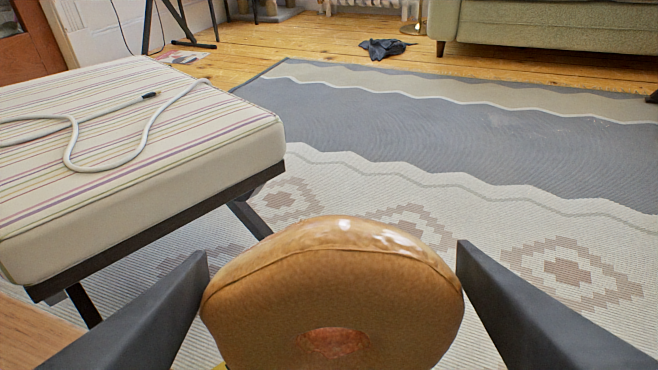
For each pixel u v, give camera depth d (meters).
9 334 0.311
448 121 1.534
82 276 0.559
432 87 1.813
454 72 1.969
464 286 0.137
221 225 1.087
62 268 0.527
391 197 1.158
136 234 0.592
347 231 0.115
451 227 1.045
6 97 0.799
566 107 1.590
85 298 0.733
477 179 1.215
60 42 2.045
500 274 0.114
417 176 1.241
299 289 0.113
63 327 0.313
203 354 0.777
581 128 1.445
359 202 1.145
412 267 0.115
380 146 1.400
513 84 1.802
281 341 0.133
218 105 0.733
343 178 1.248
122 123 0.689
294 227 0.124
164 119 0.691
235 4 3.089
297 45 2.445
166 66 0.952
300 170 1.293
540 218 1.059
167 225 0.623
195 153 0.611
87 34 2.089
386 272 0.112
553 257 0.946
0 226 0.481
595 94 1.676
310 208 1.132
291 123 1.573
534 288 0.105
